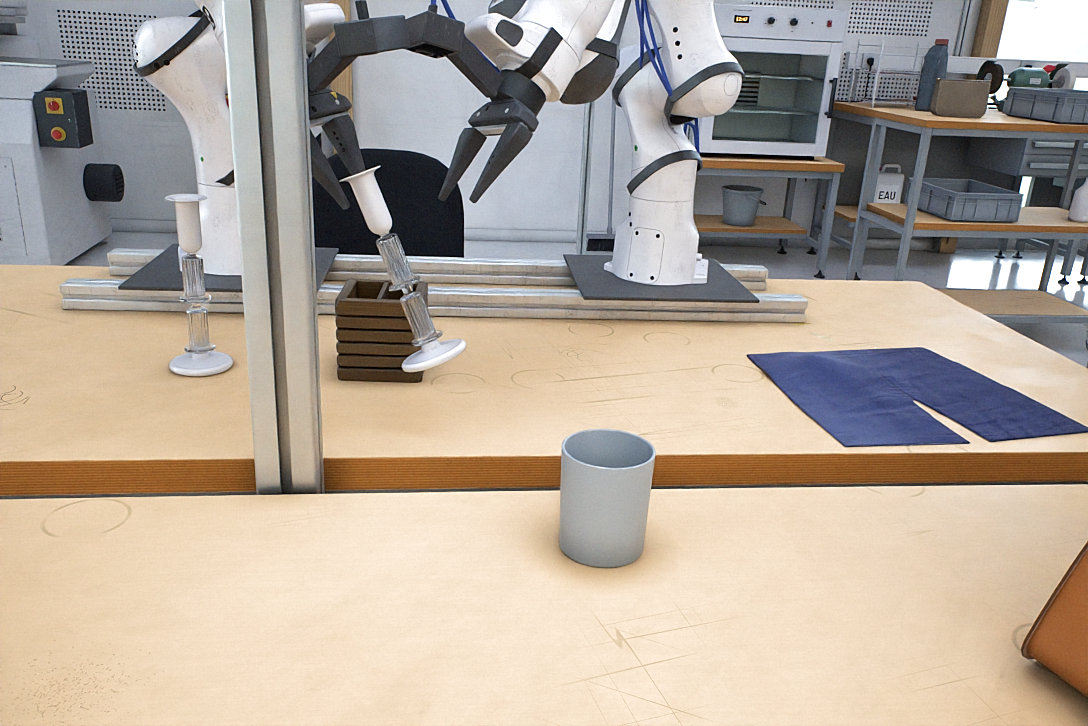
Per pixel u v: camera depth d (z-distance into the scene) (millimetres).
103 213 4841
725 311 1537
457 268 1668
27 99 3984
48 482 956
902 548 868
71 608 719
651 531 873
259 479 908
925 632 746
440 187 2156
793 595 785
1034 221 3852
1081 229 3795
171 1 4861
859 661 706
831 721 642
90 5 4822
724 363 1339
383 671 666
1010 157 5002
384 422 1080
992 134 3604
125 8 4847
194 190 5208
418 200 2173
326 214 2176
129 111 5023
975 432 1139
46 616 709
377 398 1148
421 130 5245
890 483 1098
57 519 842
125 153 5095
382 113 5186
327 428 1056
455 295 1472
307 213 838
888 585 807
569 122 5332
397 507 892
